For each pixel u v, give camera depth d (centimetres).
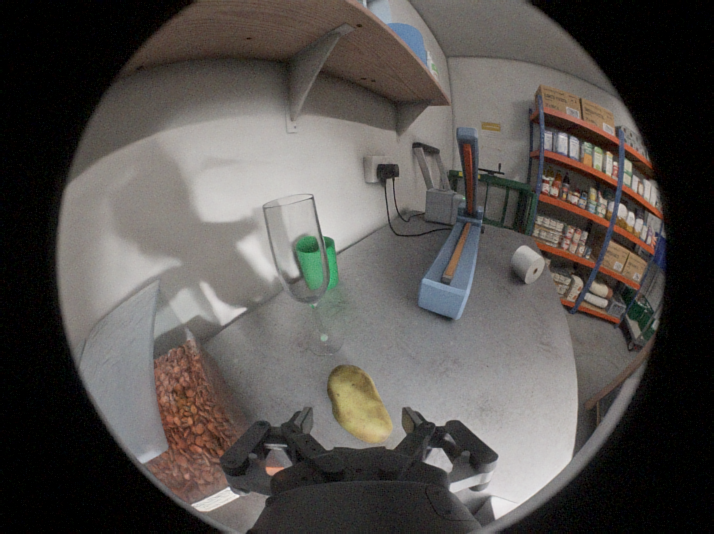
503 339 22.4
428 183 82.7
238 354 23.3
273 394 18.3
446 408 15.7
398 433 14.0
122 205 9.7
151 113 8.2
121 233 10.4
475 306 30.0
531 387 13.7
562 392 10.1
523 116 94.3
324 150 40.2
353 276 42.0
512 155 123.7
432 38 69.9
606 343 47.5
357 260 48.2
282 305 34.3
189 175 18.7
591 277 75.1
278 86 24.1
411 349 24.4
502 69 76.7
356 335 27.6
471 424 12.9
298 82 23.8
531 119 85.2
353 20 11.5
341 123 41.2
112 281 9.3
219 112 18.2
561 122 60.8
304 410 11.4
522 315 25.4
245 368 21.3
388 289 37.1
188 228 21.1
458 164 166.3
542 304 26.1
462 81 112.1
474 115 127.5
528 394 13.1
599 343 54.0
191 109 13.9
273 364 22.6
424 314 30.2
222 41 8.0
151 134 10.1
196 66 9.6
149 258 15.7
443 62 98.1
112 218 8.4
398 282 38.9
